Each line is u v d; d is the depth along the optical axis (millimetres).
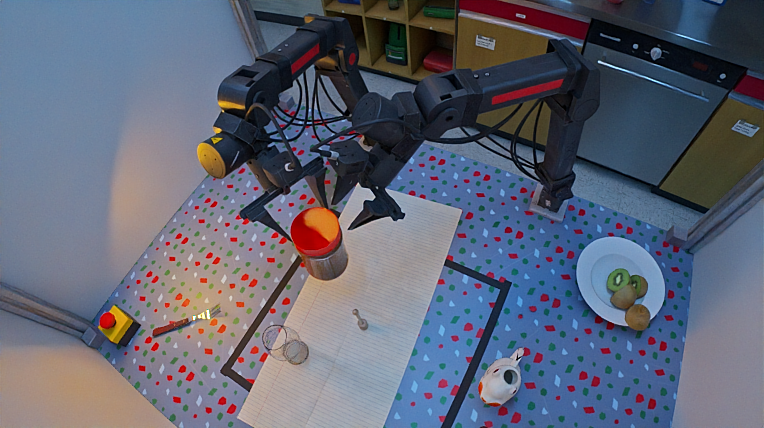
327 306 820
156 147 873
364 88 837
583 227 868
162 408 710
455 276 833
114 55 682
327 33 633
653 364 673
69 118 643
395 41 2312
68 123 644
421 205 945
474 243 874
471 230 894
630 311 688
